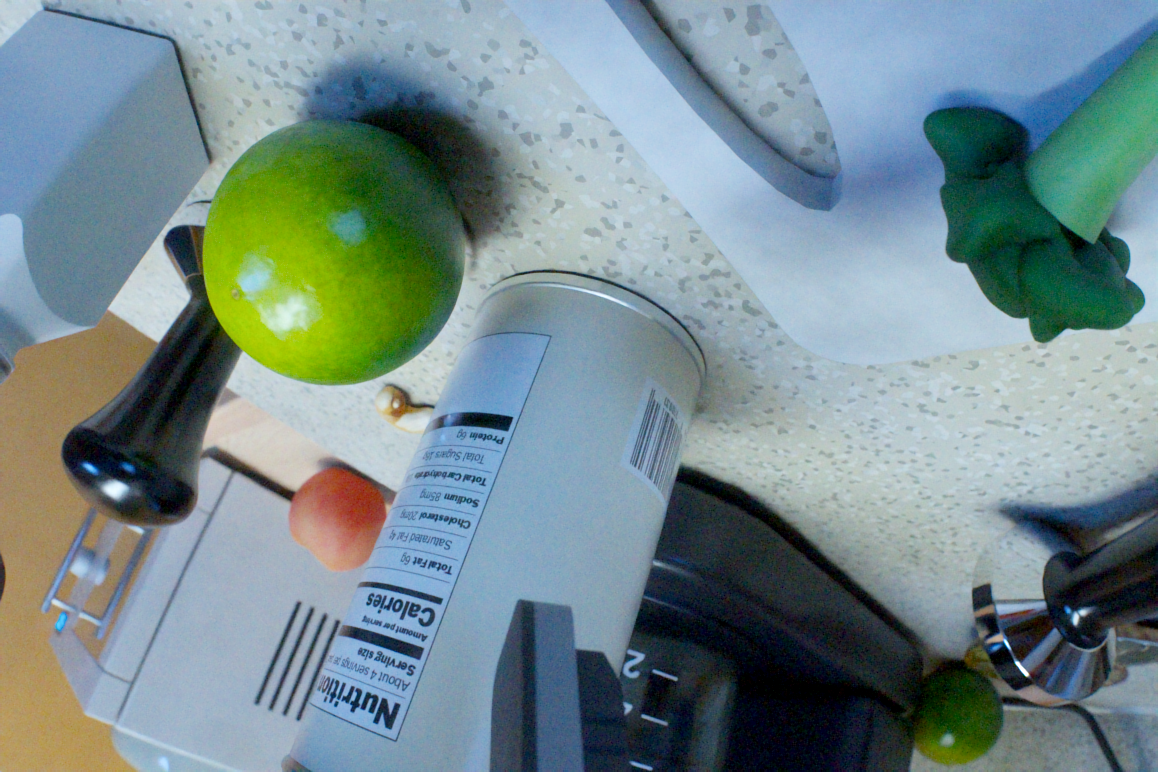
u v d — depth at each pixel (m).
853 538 0.267
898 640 0.327
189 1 0.136
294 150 0.128
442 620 0.141
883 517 0.244
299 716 0.676
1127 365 0.142
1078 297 0.082
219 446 0.669
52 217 0.130
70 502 1.002
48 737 0.913
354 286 0.129
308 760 0.135
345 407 0.312
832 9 0.093
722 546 0.246
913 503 0.229
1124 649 0.250
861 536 0.263
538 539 0.150
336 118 0.156
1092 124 0.081
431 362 0.249
